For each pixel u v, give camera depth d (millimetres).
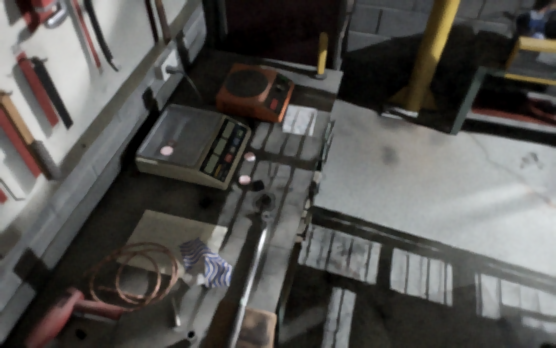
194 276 1347
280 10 1954
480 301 2232
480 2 2718
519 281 2308
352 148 2913
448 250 2420
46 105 1098
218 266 1353
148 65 1543
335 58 2051
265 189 1579
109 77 1332
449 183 2728
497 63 2591
